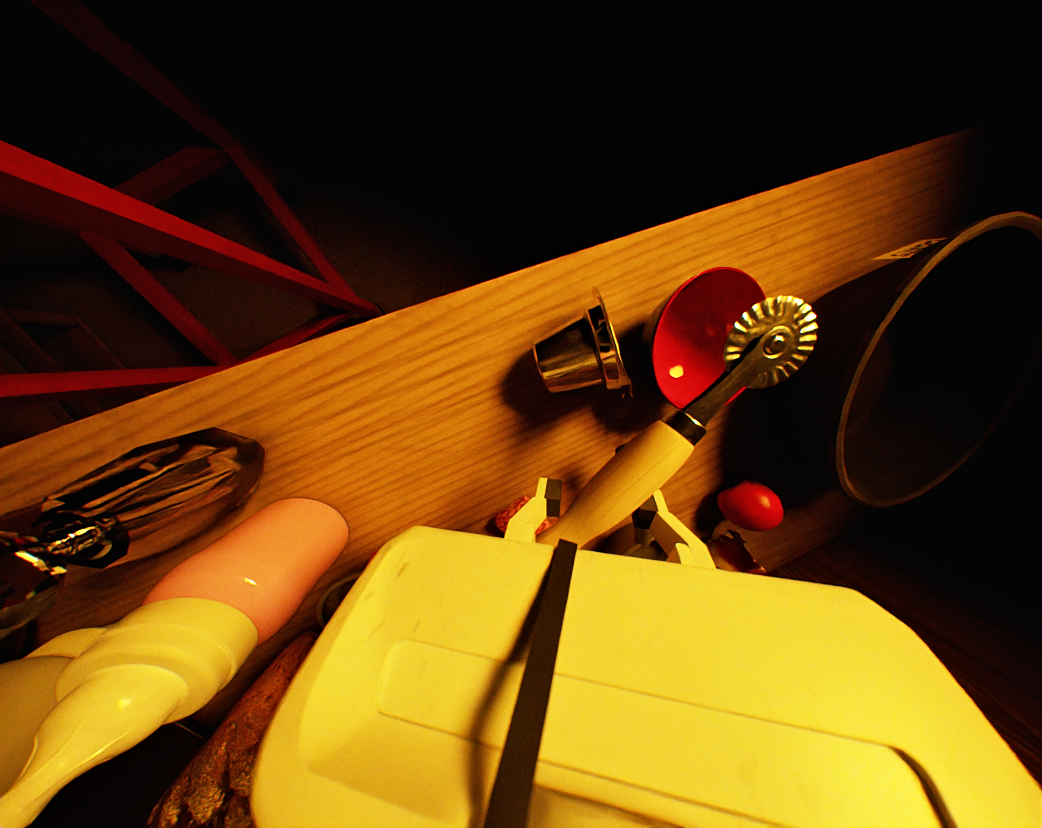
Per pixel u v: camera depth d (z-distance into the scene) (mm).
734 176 959
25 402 344
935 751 54
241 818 163
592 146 832
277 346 642
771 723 60
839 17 871
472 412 217
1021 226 183
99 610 198
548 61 744
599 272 205
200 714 246
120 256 534
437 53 689
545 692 59
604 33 752
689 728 60
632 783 54
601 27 747
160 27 573
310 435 194
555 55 744
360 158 719
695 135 889
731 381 105
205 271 718
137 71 377
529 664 64
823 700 62
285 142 677
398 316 184
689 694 64
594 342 158
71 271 658
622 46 768
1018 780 50
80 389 381
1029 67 961
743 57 848
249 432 185
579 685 67
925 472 271
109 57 353
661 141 871
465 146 762
